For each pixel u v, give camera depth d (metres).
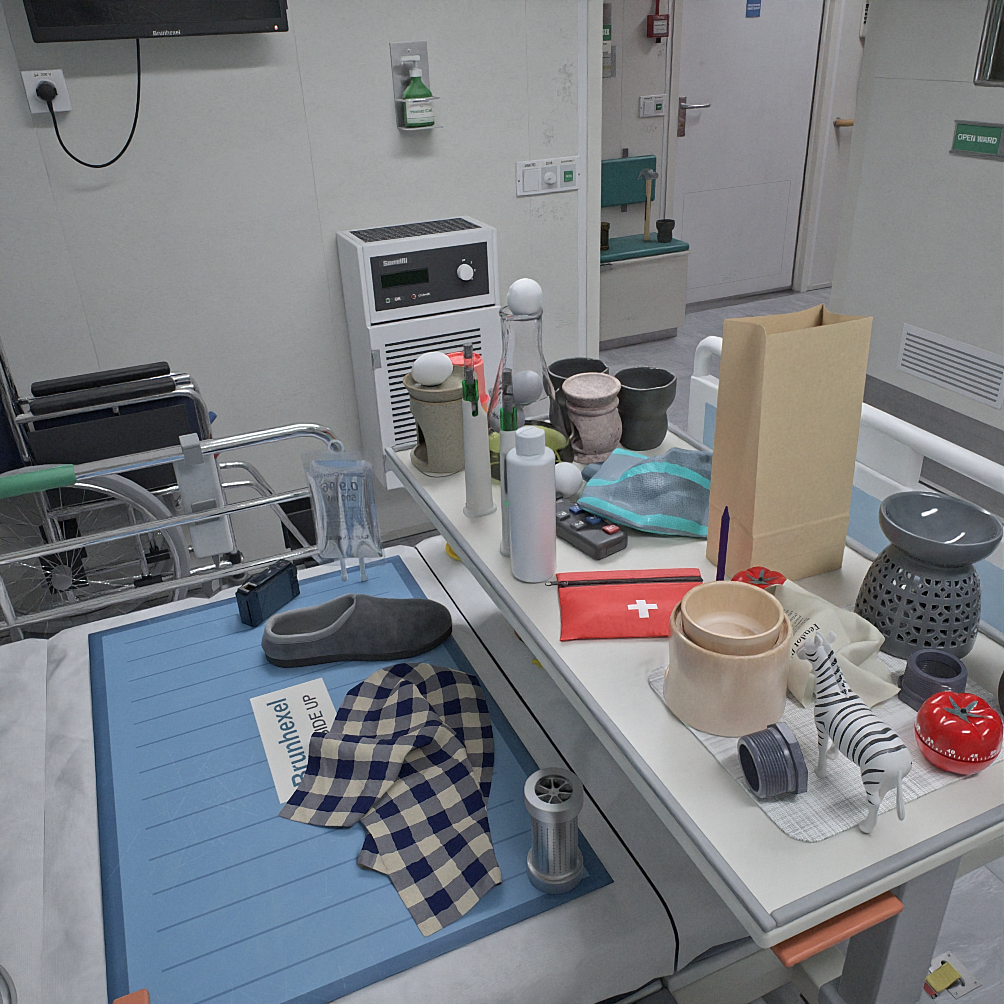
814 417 0.873
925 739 0.703
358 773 1.078
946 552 0.774
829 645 0.686
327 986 0.860
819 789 0.698
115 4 1.914
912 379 3.023
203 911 0.939
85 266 2.206
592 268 2.766
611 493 1.064
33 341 2.229
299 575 1.511
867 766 0.637
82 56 2.023
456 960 0.882
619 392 1.213
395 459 1.239
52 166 2.089
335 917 0.926
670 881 0.958
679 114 4.473
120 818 1.054
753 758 0.673
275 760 1.128
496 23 2.356
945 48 2.632
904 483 1.312
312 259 2.421
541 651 0.870
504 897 0.940
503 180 2.544
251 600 1.354
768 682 0.730
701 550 1.016
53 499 2.153
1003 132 2.521
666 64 4.282
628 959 0.911
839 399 0.876
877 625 0.867
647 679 0.824
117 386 2.125
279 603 1.411
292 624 1.330
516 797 1.059
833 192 5.004
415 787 1.061
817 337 0.837
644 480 1.052
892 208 2.939
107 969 0.885
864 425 1.359
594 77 2.512
